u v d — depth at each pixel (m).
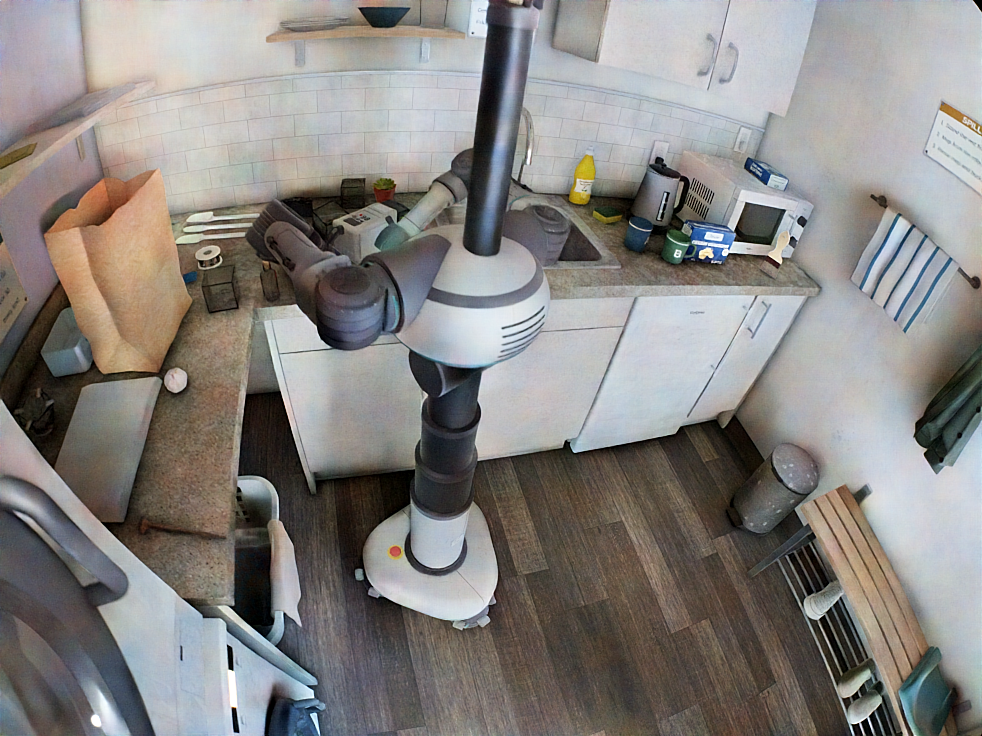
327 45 1.121
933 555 0.959
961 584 0.809
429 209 0.877
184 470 0.702
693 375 1.721
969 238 0.799
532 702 1.223
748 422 1.977
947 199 0.850
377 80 1.236
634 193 1.735
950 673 0.734
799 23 0.955
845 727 1.027
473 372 0.764
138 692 0.259
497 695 1.235
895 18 0.767
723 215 1.416
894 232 1.047
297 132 1.289
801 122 1.389
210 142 1.221
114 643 0.253
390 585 1.232
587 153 1.496
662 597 1.505
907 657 0.850
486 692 1.240
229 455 0.738
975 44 0.507
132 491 0.653
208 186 1.322
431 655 1.315
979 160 0.677
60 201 0.912
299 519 1.607
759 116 1.549
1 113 0.563
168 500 0.656
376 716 1.149
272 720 0.668
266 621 1.276
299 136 1.301
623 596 1.506
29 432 0.682
